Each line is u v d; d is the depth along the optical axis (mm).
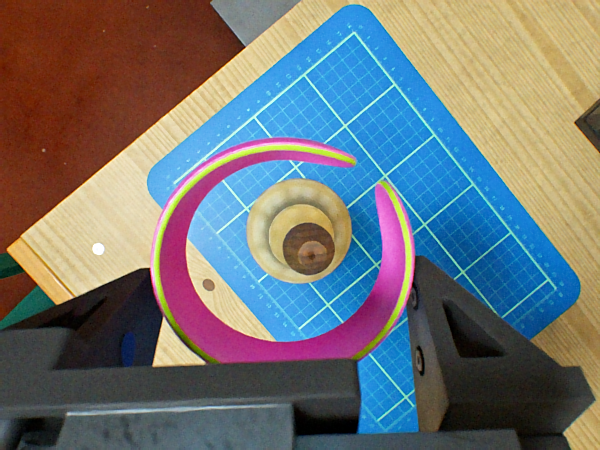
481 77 348
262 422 76
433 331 112
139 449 74
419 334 125
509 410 102
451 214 352
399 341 357
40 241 340
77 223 341
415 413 362
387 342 357
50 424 85
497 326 112
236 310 352
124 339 111
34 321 104
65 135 1204
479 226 354
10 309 1229
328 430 87
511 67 349
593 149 357
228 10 1125
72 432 76
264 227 319
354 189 347
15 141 1199
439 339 110
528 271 359
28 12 1178
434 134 347
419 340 125
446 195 351
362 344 128
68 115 1200
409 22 343
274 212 311
